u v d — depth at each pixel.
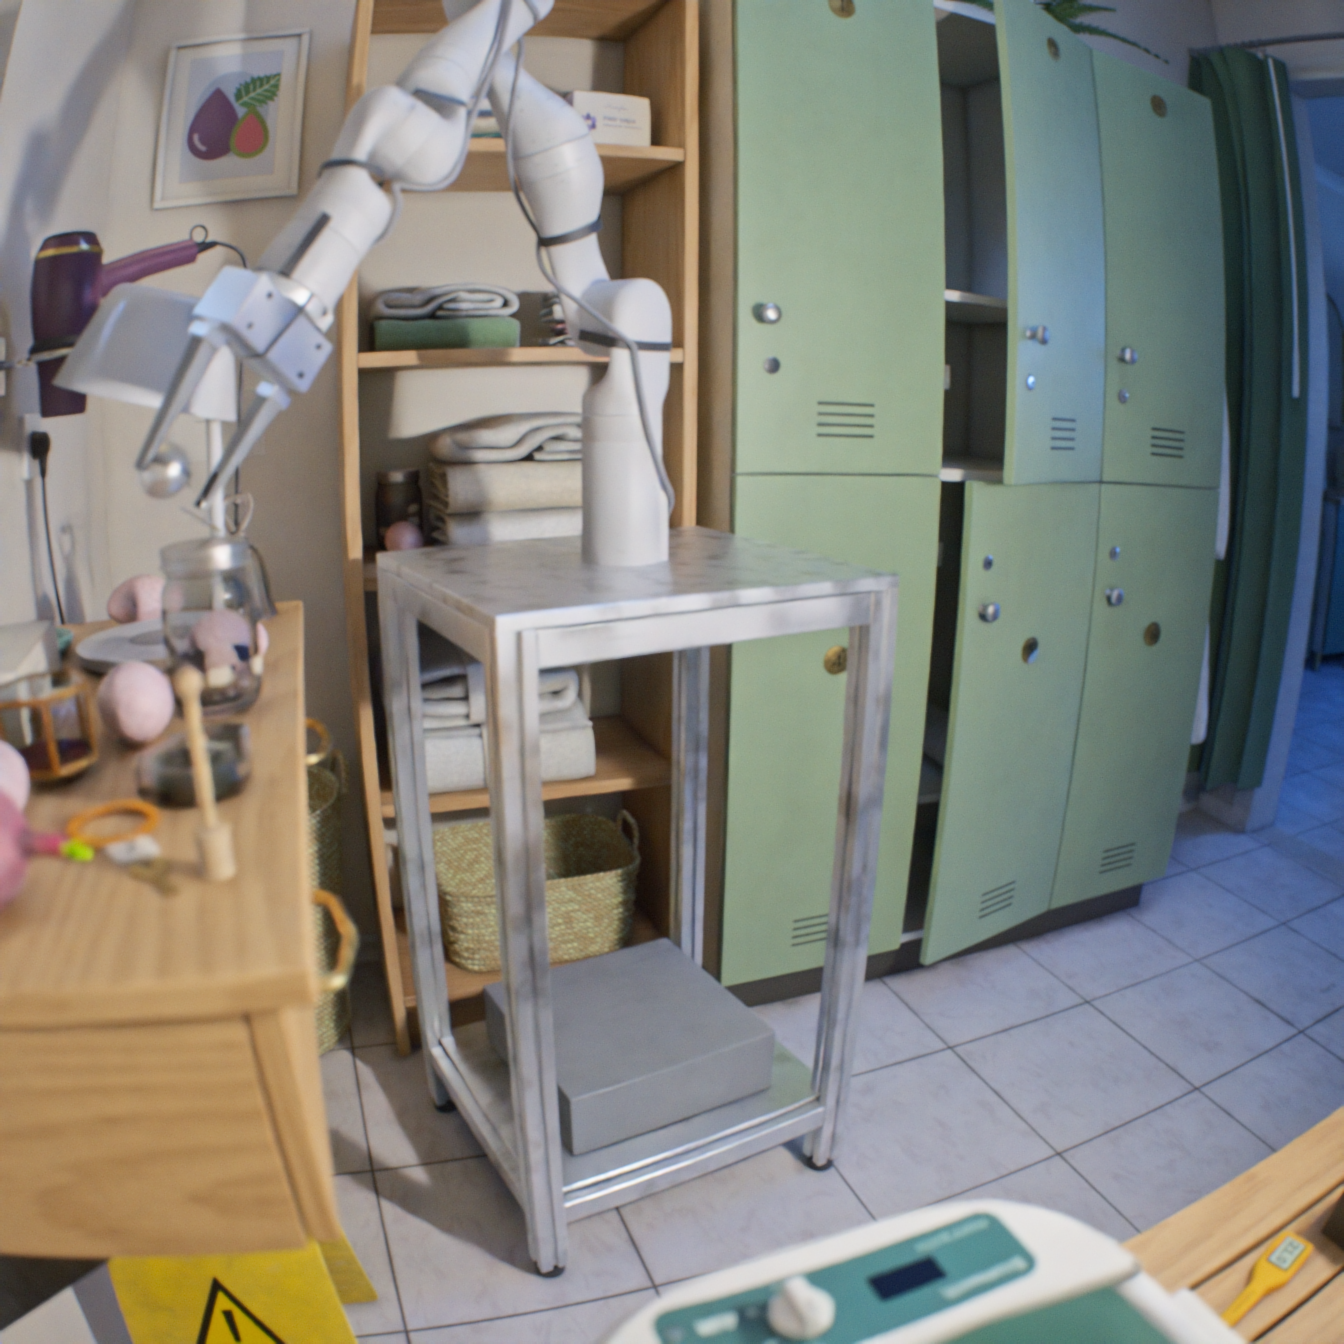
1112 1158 1.348
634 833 1.802
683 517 1.540
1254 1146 1.309
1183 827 2.529
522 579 1.082
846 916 1.246
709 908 1.719
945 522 2.070
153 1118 0.419
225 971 0.409
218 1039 0.420
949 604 2.130
